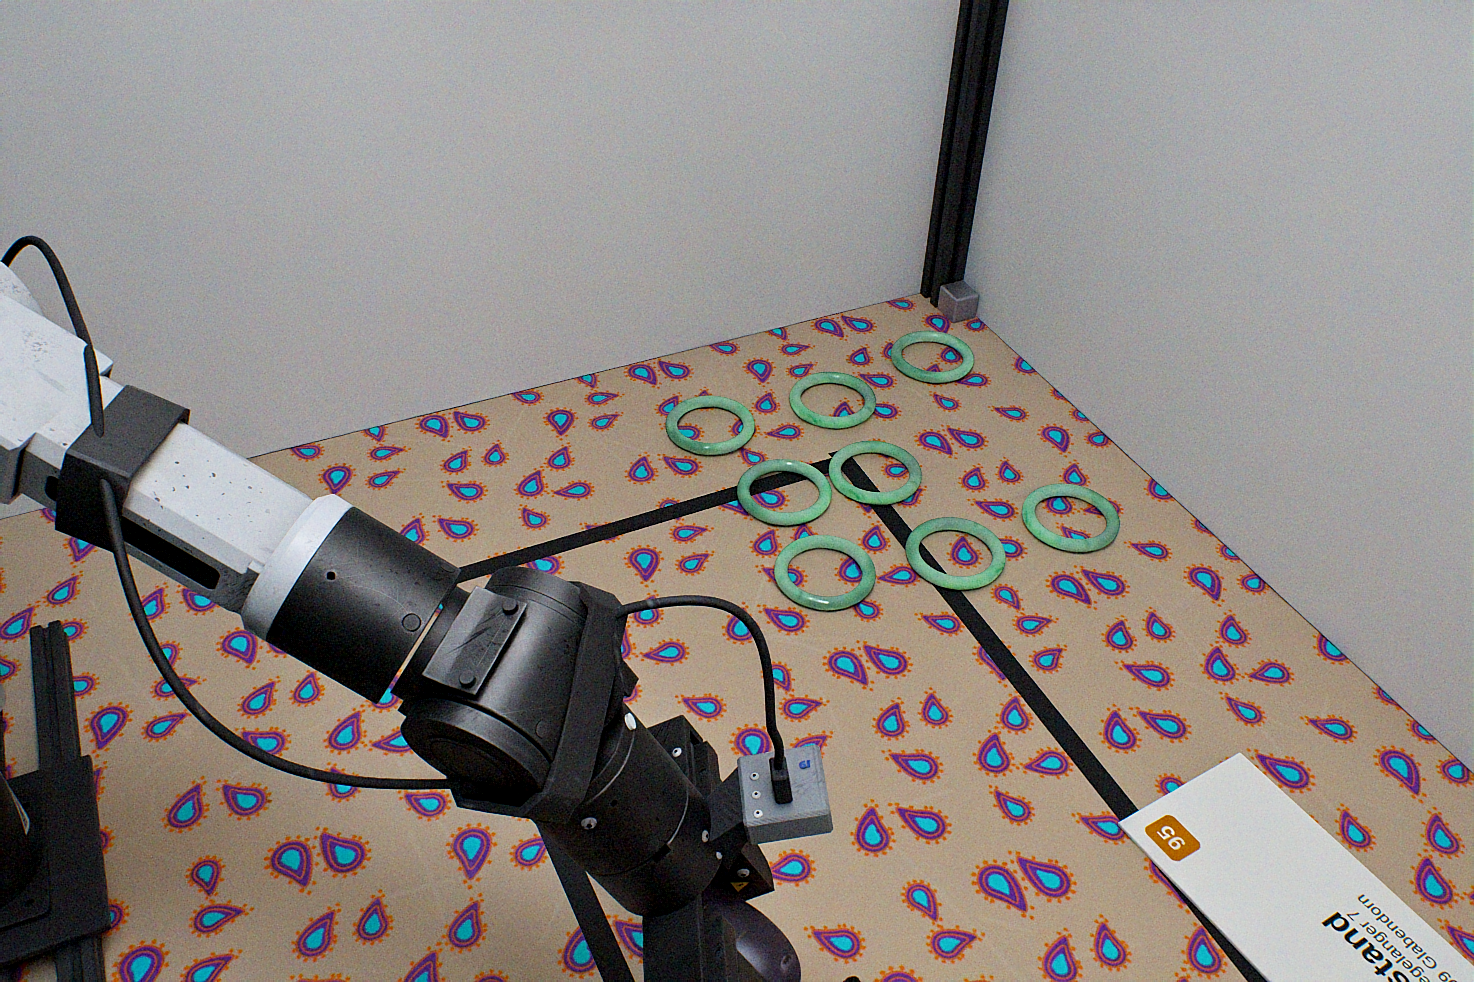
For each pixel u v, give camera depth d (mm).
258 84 881
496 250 1040
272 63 876
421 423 1100
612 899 761
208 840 785
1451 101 733
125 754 832
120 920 743
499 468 1057
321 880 766
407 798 811
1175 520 1029
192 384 996
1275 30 832
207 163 898
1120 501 1045
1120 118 987
